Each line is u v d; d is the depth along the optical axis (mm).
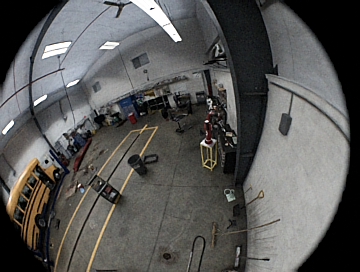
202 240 1577
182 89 7690
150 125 7081
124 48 5954
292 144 594
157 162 3998
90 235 1872
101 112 10943
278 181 808
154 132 6064
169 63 6512
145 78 7602
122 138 6806
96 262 1101
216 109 4267
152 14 1199
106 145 6779
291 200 487
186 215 2176
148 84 7934
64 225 2005
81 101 9155
